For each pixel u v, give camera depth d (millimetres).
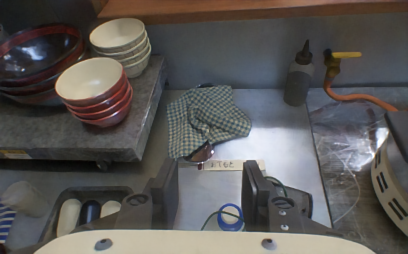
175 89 805
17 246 524
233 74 737
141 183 589
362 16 573
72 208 549
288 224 89
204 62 713
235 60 698
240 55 684
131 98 500
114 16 611
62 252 64
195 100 699
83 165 639
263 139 633
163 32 652
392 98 676
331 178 548
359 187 529
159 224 107
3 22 674
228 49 673
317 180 548
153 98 596
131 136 514
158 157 631
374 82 712
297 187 543
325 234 92
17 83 472
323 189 535
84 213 533
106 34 605
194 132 652
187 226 514
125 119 547
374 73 689
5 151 541
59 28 590
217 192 555
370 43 622
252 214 113
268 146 618
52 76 491
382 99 677
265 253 63
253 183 117
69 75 490
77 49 514
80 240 69
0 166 665
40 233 537
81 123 554
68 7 623
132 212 95
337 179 545
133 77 637
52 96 513
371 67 675
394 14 563
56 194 594
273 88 764
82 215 528
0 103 629
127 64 570
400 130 359
